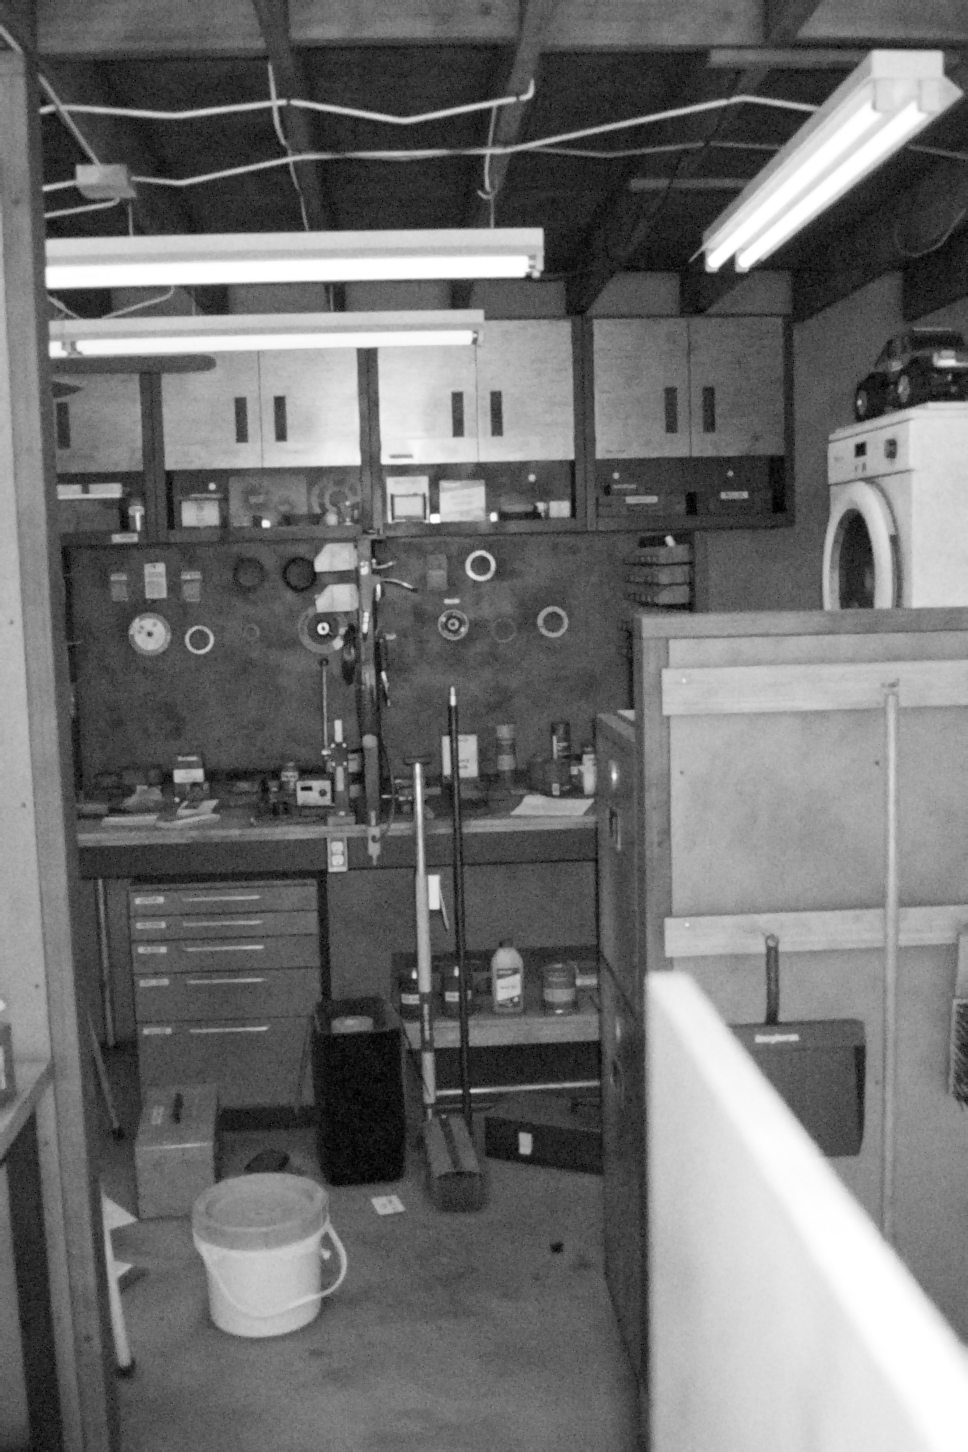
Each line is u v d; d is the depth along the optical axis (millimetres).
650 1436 2638
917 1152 2609
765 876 2534
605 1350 3059
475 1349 3079
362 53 2781
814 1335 407
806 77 2981
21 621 2291
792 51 2298
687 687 2468
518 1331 3148
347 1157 3917
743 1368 499
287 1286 3149
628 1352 2893
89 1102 2435
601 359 4709
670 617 2471
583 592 5102
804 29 2259
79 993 2396
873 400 3985
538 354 4695
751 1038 2444
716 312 5038
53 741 2312
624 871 2761
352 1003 4198
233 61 2800
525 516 4793
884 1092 2503
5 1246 2404
